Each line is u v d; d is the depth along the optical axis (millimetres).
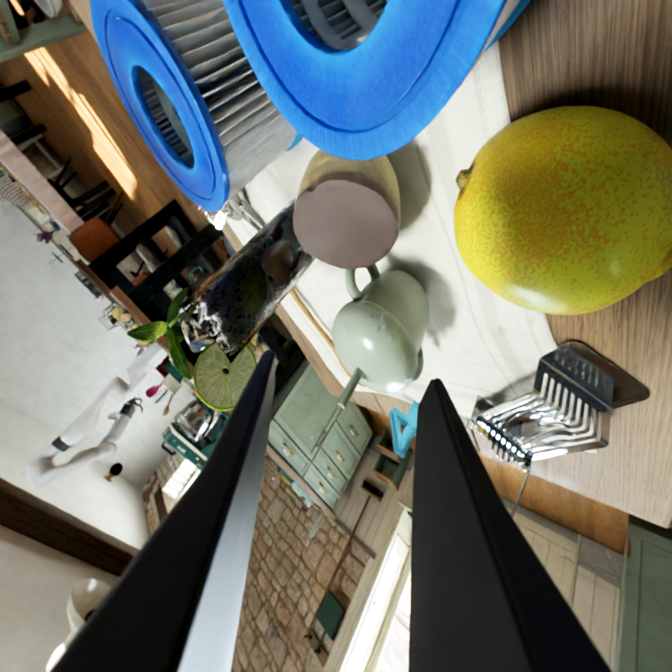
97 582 1912
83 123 2918
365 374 233
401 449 374
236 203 350
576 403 215
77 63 2162
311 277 377
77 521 3170
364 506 2789
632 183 96
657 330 166
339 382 572
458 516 56
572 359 210
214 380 232
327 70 92
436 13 68
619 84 119
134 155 2600
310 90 100
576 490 309
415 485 75
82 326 5044
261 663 2505
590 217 101
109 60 173
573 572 1792
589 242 103
